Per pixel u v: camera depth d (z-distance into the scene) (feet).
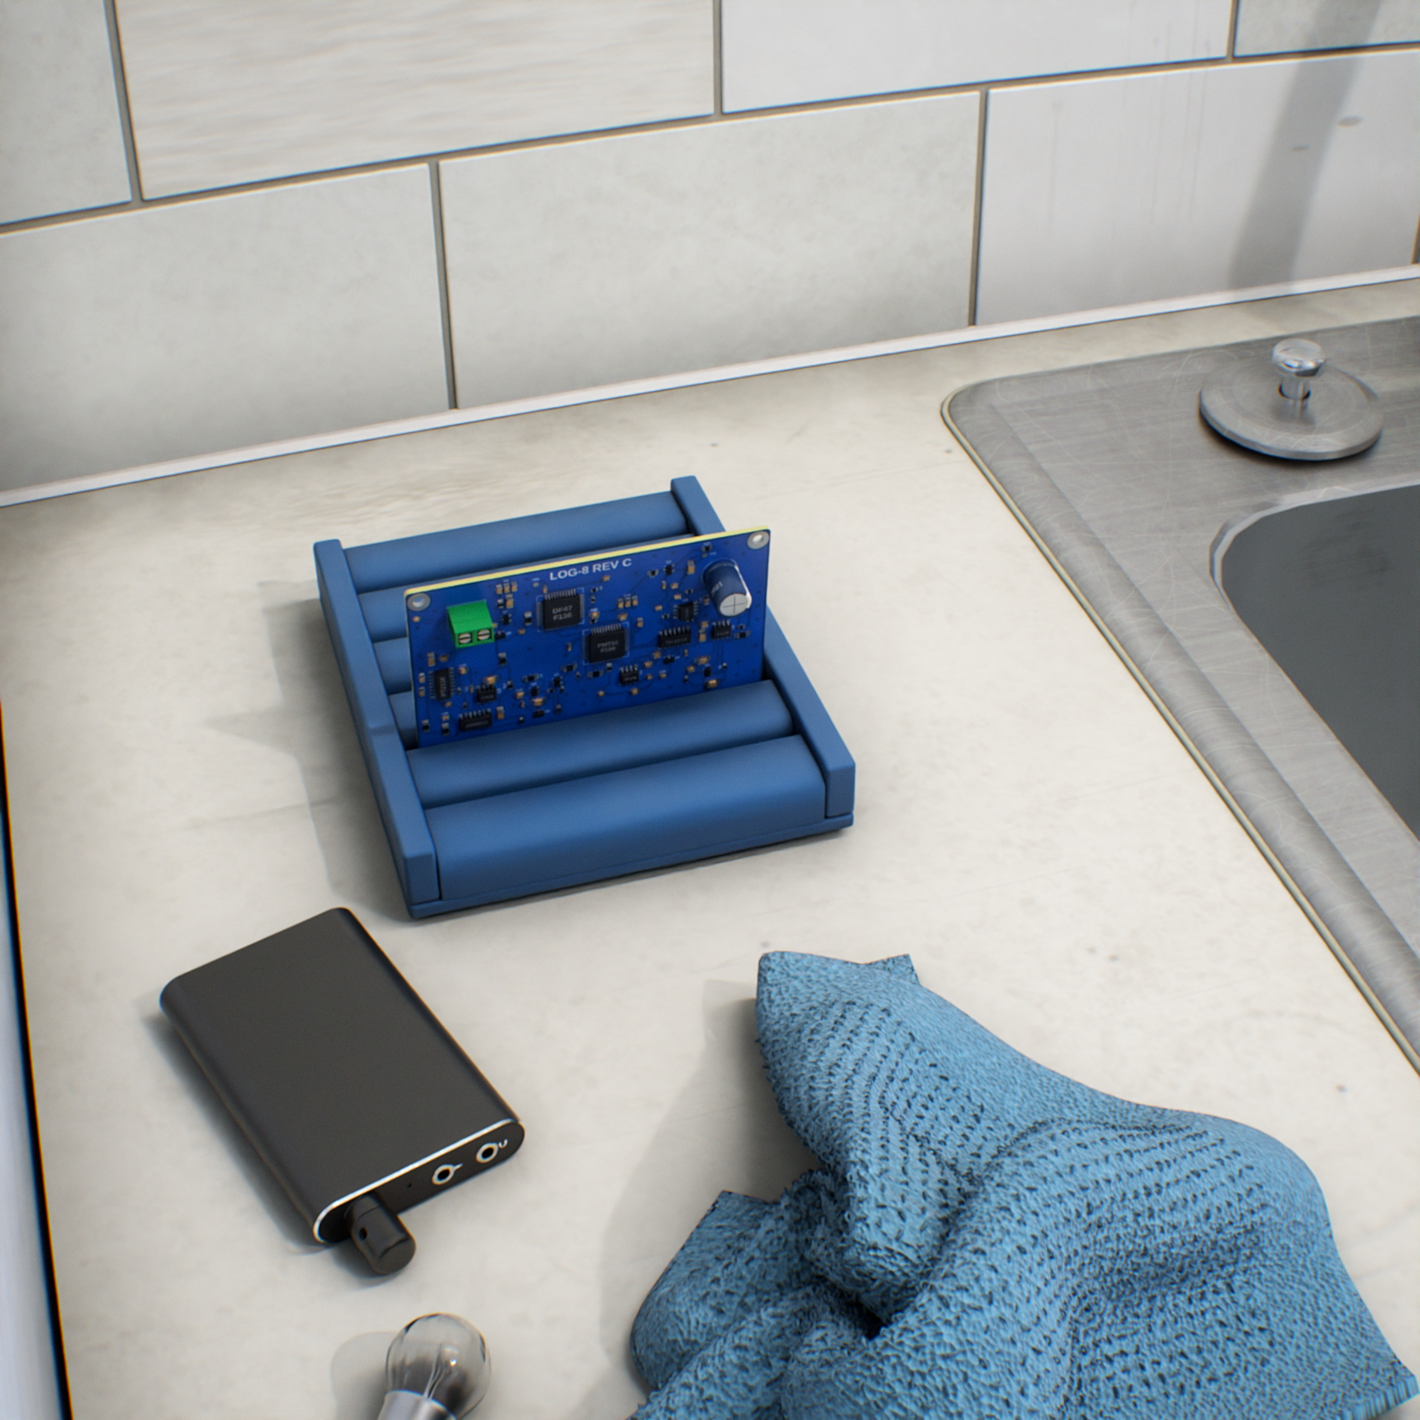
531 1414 1.551
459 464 2.547
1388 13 2.654
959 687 2.207
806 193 2.581
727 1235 1.656
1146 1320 1.557
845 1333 1.443
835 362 2.717
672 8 2.395
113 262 2.378
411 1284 1.644
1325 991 1.867
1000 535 2.418
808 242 2.621
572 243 2.532
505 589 1.929
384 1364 1.585
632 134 2.475
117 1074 1.812
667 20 2.402
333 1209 1.647
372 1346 1.598
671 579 1.983
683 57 2.434
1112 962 1.902
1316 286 2.861
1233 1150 1.613
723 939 1.933
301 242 2.432
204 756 2.139
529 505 2.477
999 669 2.230
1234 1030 1.835
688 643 2.045
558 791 1.974
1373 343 2.738
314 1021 1.795
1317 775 2.080
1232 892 1.967
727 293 2.630
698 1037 1.842
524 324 2.576
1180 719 2.152
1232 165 2.725
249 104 2.319
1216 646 2.242
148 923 1.956
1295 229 2.811
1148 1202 1.508
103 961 1.918
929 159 2.600
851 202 2.605
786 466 2.532
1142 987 1.877
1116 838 2.027
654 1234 1.680
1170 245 2.771
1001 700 2.190
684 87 2.456
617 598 1.980
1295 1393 1.522
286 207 2.402
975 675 2.222
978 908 1.958
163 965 1.914
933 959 1.910
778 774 1.988
